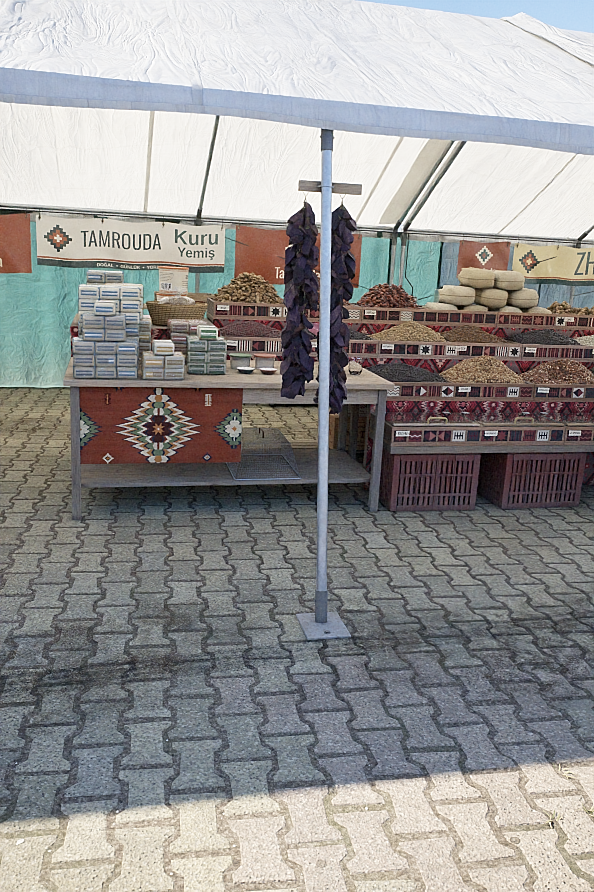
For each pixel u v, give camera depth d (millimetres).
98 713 2439
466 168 6955
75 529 3955
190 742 2321
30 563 3520
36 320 7316
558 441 4585
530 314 5658
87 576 3417
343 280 3183
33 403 6832
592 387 5006
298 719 2463
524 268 8206
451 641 3013
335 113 2945
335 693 2626
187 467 4496
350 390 4261
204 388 4073
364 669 2779
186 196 7097
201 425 4117
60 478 4770
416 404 4759
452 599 3381
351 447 5109
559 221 7929
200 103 2824
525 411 4939
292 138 6297
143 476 4282
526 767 2289
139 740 2319
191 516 4240
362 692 2632
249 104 2868
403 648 2941
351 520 4303
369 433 4715
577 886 1863
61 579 3375
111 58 3100
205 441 4143
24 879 1799
